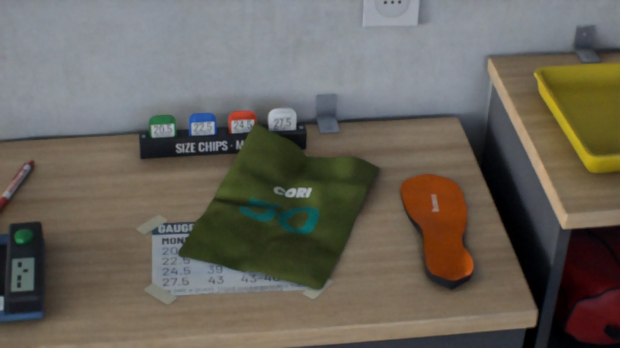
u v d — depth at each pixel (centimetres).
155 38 172.5
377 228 162.9
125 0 168.1
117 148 176.4
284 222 162.5
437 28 177.8
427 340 152.0
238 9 171.5
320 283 152.8
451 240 160.5
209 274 154.3
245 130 174.9
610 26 181.5
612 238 181.0
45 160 173.6
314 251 157.5
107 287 151.8
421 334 149.8
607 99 170.5
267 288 152.5
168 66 175.6
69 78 174.5
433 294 152.4
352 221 163.6
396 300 151.3
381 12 173.9
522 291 153.2
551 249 157.9
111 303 149.4
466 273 154.2
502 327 151.1
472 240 161.3
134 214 163.9
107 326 146.0
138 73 175.6
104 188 168.5
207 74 177.4
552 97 164.6
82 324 146.1
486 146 187.0
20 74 172.9
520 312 150.1
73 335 144.5
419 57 180.5
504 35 180.1
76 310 148.1
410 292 152.6
